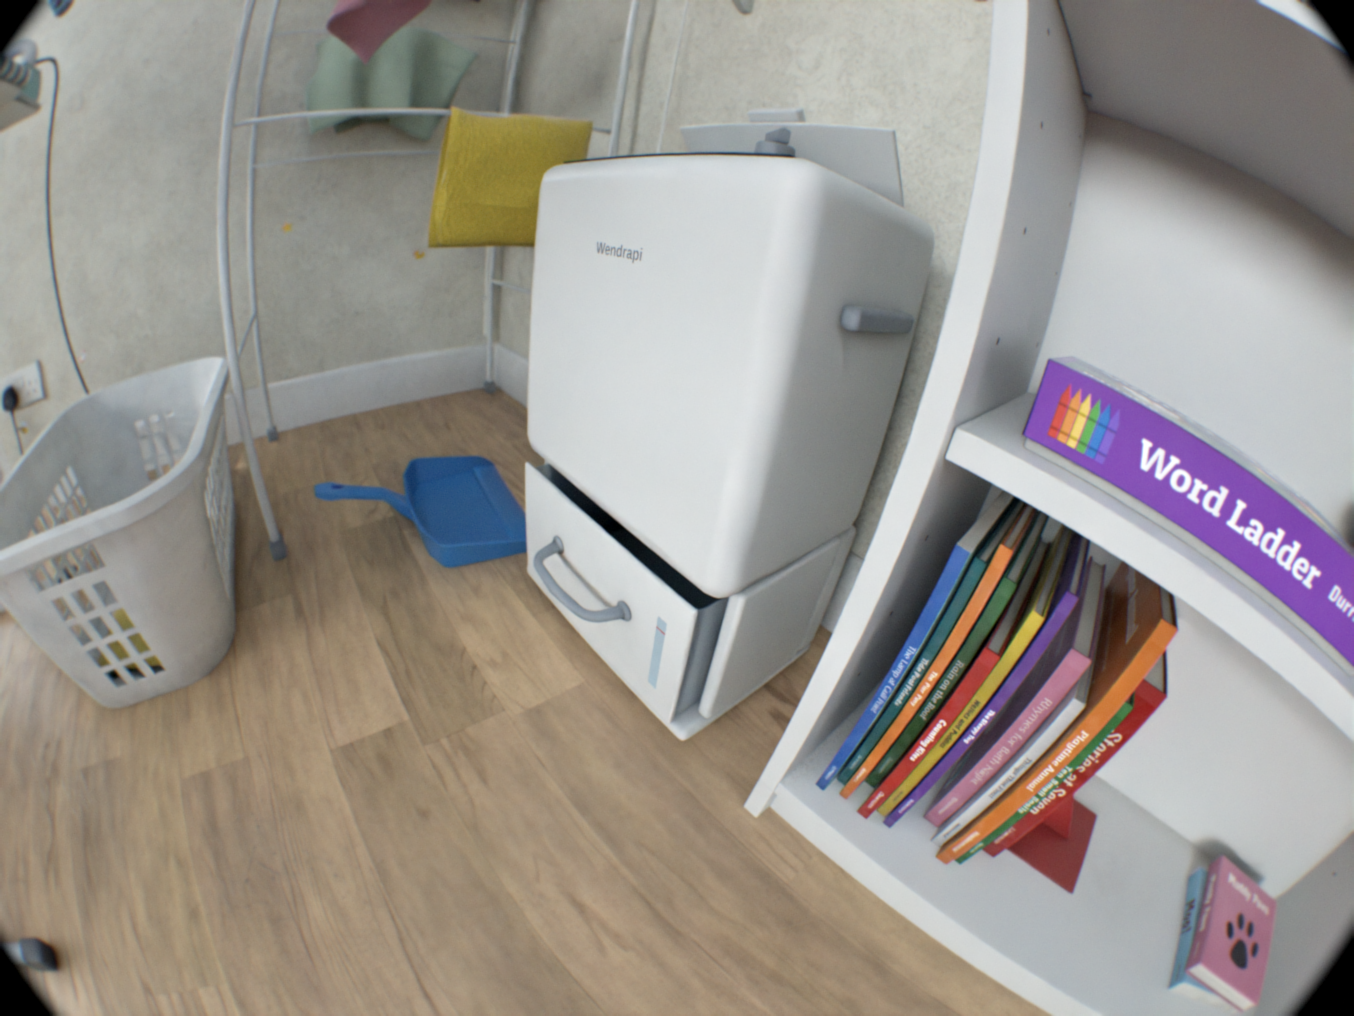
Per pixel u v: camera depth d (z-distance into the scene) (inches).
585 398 17.02
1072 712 8.93
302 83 23.31
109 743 10.24
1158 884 8.88
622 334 14.61
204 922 7.09
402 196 35.64
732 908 13.24
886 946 11.69
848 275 11.18
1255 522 4.72
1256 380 7.82
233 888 8.87
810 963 11.37
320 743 15.49
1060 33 5.60
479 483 34.04
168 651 13.47
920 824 13.47
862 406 14.88
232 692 15.77
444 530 29.02
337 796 13.84
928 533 11.43
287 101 23.40
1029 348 12.27
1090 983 6.58
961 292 7.59
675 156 11.57
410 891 11.71
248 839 10.78
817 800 14.41
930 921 11.75
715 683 17.57
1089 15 4.64
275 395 35.49
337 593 22.85
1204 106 4.60
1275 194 4.87
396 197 35.31
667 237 12.15
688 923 12.66
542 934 11.61
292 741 15.07
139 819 8.63
